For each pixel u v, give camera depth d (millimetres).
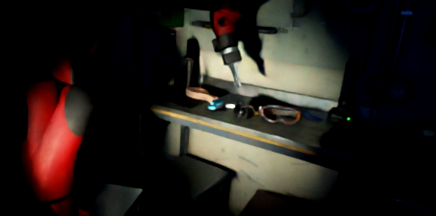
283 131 1247
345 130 1304
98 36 1040
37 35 745
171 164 1802
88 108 845
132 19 1886
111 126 2385
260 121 1340
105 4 1058
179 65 1943
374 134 1461
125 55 2158
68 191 870
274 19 1549
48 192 829
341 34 1412
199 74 1881
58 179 830
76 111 823
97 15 1040
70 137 817
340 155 1088
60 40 721
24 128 797
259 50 1621
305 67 1554
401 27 1308
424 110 1344
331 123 1376
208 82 1828
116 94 2285
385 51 1348
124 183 2434
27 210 833
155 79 1648
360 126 1363
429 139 1248
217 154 1936
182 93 1675
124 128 2317
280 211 1515
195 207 1571
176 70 1963
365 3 1342
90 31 1022
